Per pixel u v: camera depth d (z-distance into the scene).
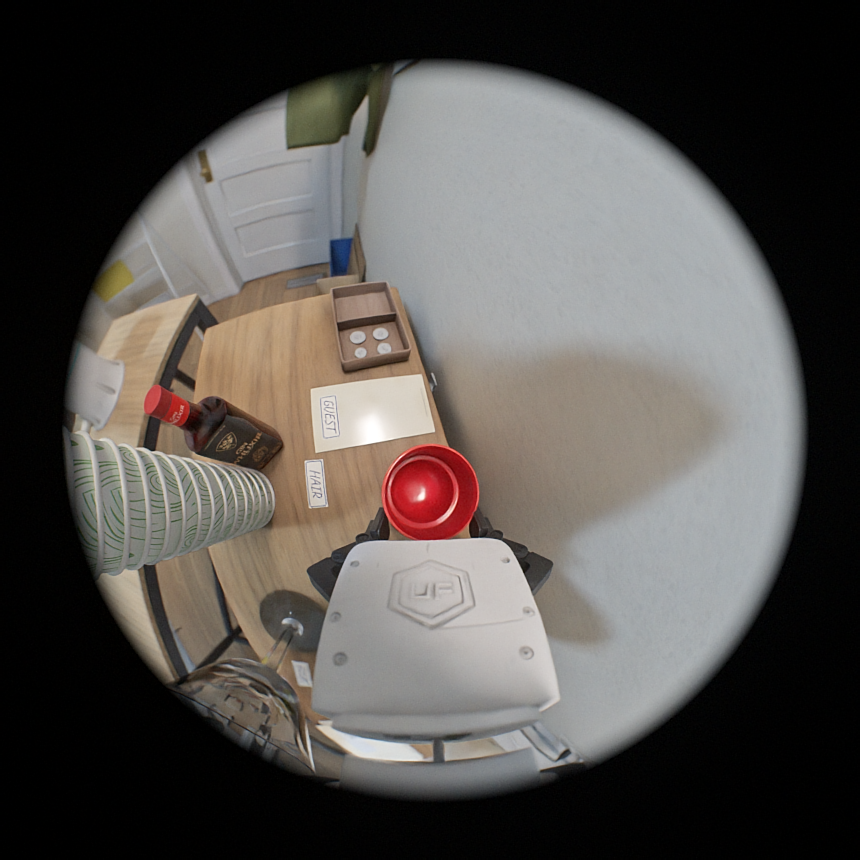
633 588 0.083
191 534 0.075
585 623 0.121
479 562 0.097
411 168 0.194
